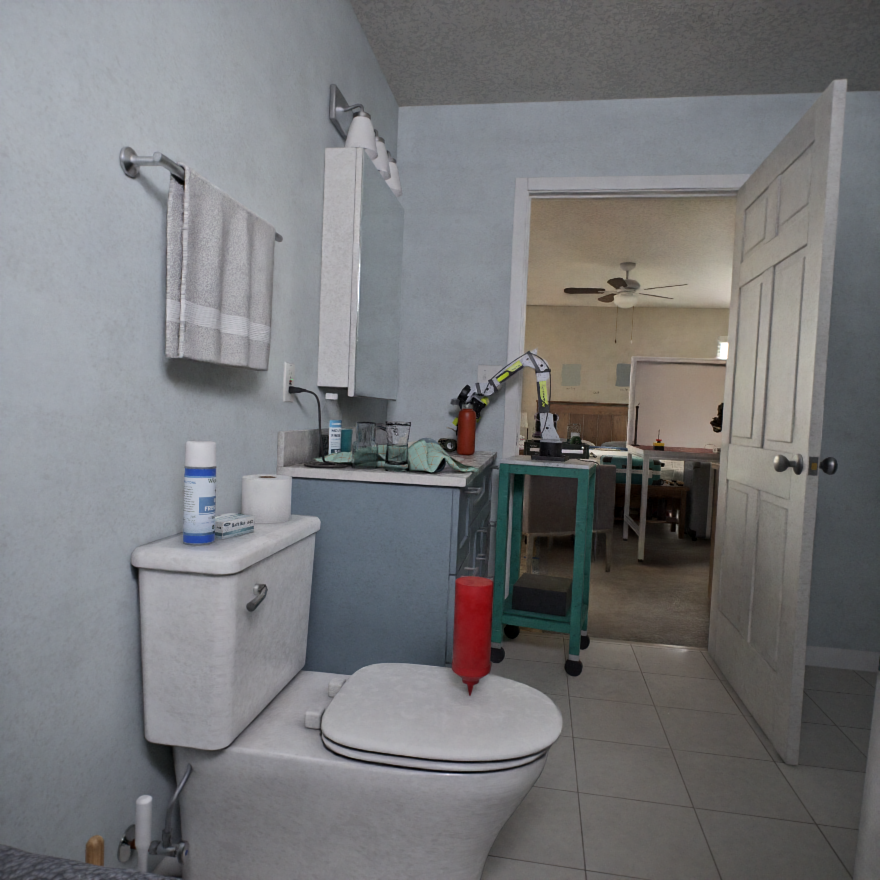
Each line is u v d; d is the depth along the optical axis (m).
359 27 2.331
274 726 1.258
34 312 0.920
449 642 1.747
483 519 2.532
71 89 0.968
